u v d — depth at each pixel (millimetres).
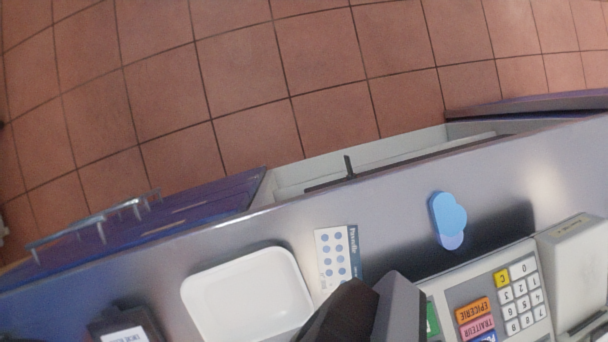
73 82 882
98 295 325
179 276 360
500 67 1429
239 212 414
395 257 447
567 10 1504
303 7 1129
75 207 961
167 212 554
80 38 857
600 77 1646
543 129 503
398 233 442
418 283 390
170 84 1026
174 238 353
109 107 957
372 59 1248
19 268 416
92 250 381
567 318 425
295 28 1136
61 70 851
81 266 325
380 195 425
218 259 374
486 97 1431
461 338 388
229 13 1046
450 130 1224
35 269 359
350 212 417
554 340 429
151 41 968
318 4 1143
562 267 401
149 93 1004
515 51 1441
